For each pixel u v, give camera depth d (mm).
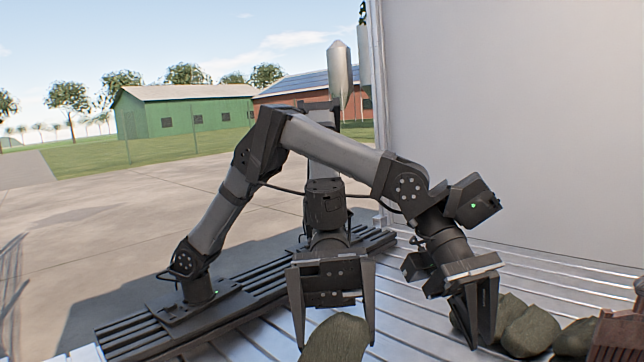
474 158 1008
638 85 677
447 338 614
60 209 5277
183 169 8963
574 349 432
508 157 934
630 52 675
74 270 2795
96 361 583
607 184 763
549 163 857
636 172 711
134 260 2982
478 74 950
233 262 2831
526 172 905
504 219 974
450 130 1047
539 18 803
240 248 3134
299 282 427
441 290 477
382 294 782
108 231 3908
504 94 909
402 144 1184
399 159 538
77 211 5051
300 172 6987
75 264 2930
